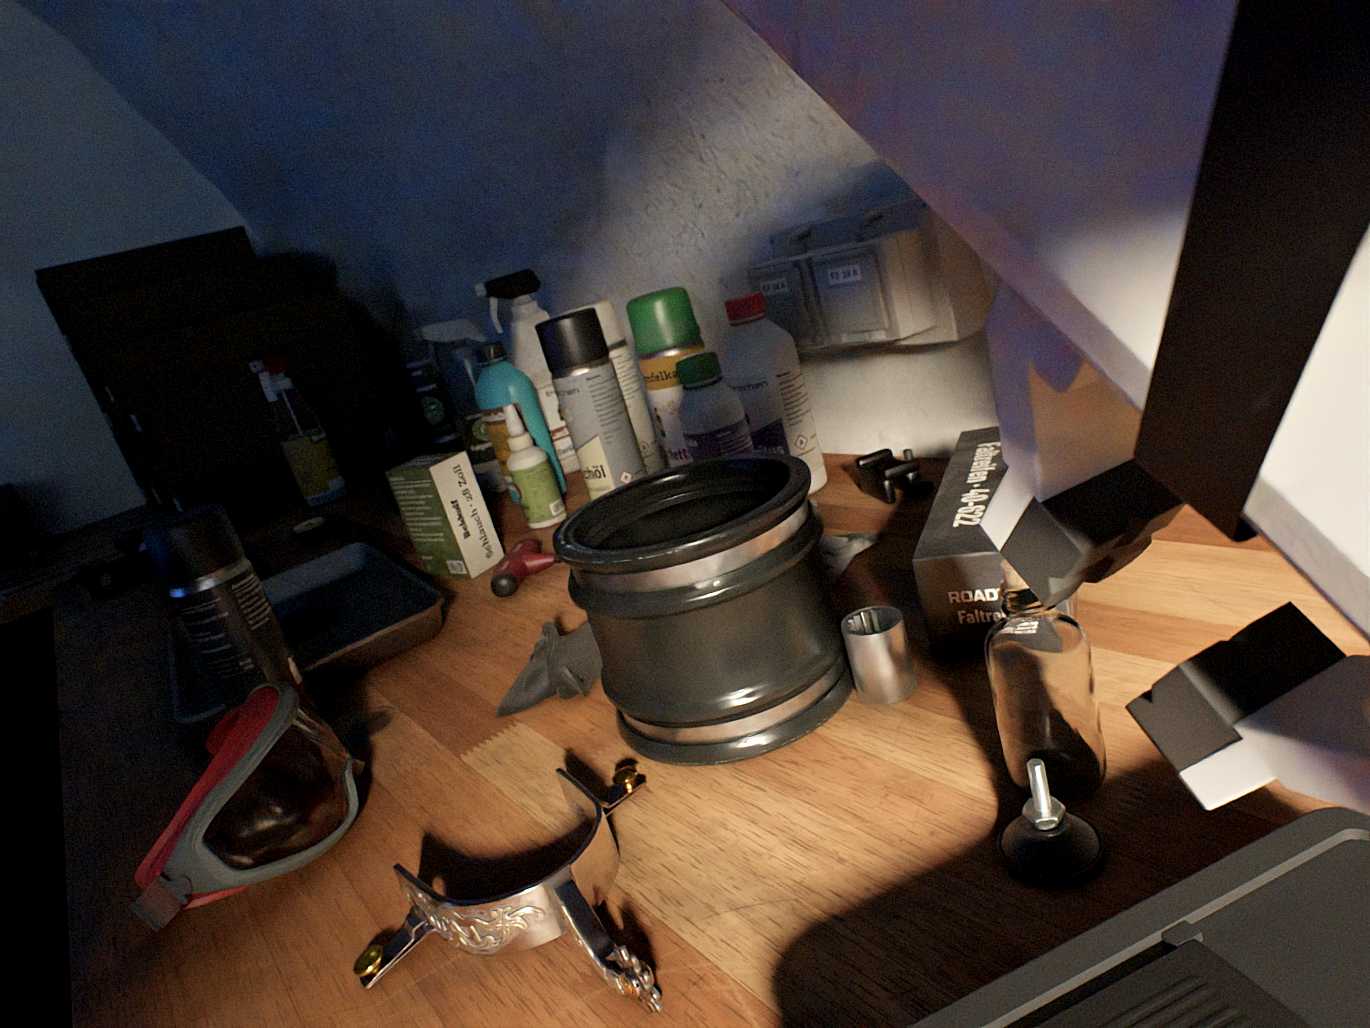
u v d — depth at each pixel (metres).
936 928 0.306
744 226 0.936
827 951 0.310
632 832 0.403
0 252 1.858
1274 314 0.054
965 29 0.076
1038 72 0.071
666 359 0.791
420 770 0.511
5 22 1.834
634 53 0.873
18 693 1.390
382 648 0.677
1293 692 0.094
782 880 0.348
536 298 1.369
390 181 1.421
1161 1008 0.206
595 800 0.386
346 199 1.617
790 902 0.336
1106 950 0.225
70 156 1.917
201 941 0.413
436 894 0.349
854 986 0.293
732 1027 0.291
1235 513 0.069
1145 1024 0.203
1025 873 0.312
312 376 1.619
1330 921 0.218
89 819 0.567
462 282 1.501
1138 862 0.309
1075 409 0.104
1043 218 0.076
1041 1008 0.218
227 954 0.399
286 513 1.413
